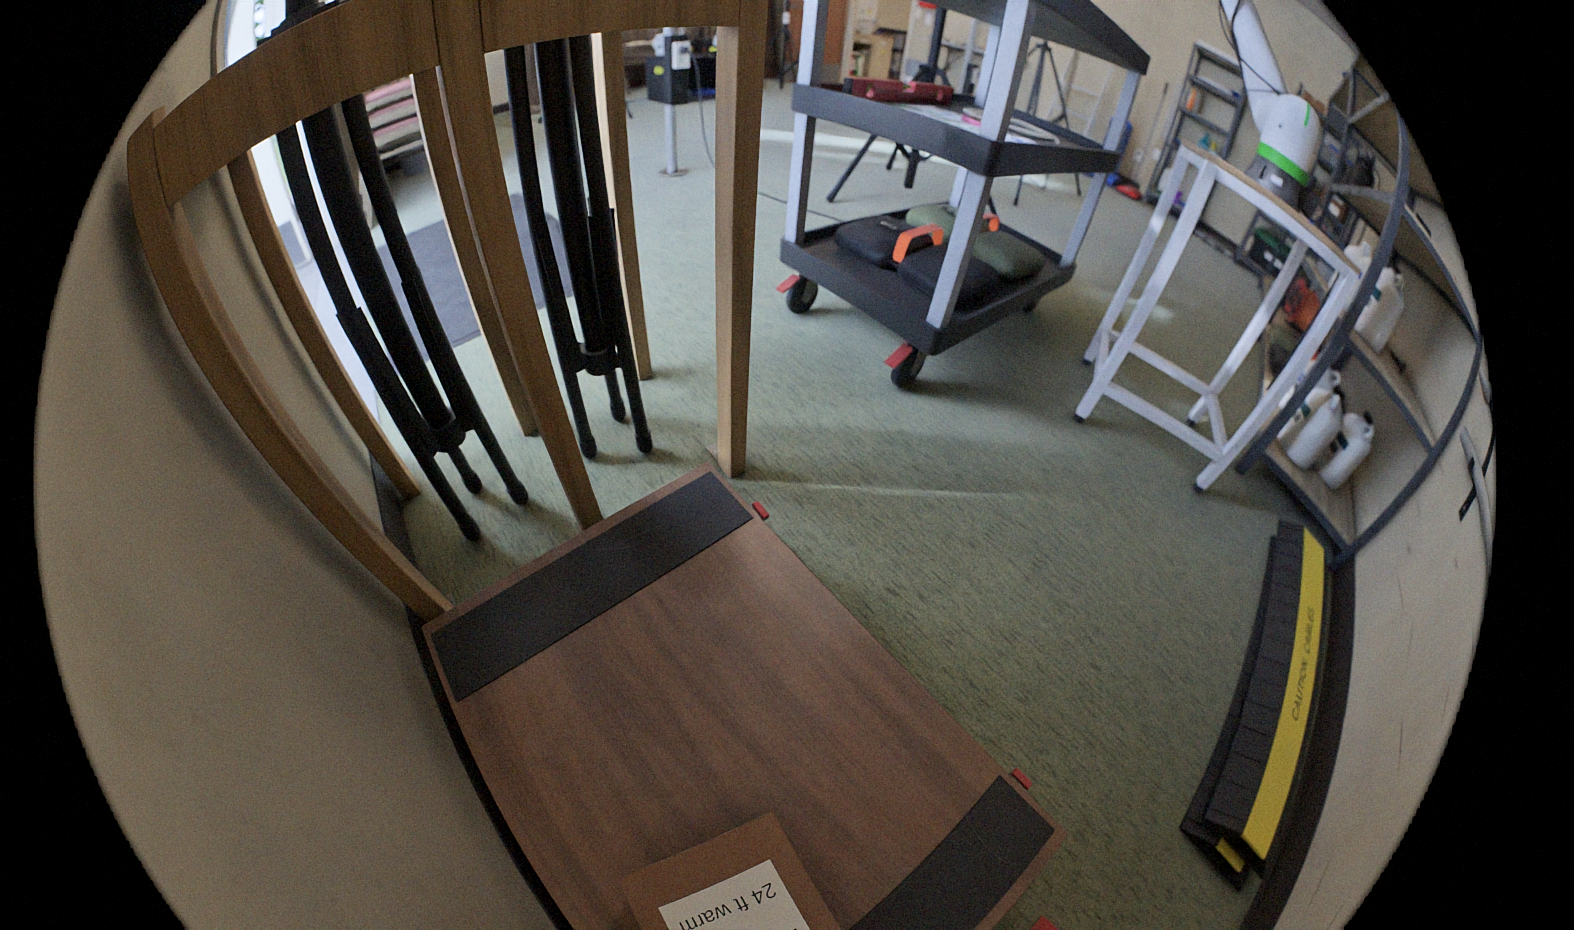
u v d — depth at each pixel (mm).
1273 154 473
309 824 168
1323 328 530
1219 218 2739
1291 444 885
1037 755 596
